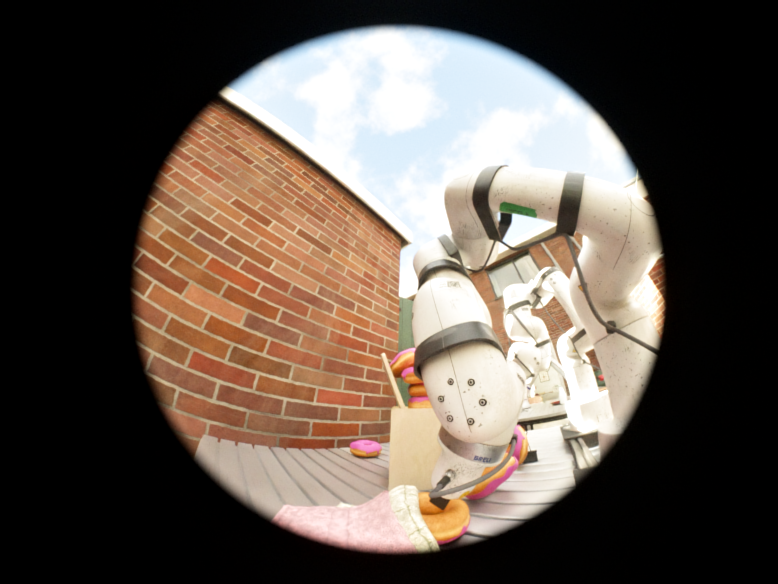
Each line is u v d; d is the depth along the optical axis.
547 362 0.368
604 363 0.113
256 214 0.621
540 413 1.173
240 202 0.569
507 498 0.136
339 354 0.696
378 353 0.860
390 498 0.134
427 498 0.142
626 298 0.111
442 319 0.150
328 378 0.613
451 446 0.128
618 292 0.106
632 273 0.084
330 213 1.006
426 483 0.214
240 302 0.476
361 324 0.857
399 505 0.115
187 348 0.298
